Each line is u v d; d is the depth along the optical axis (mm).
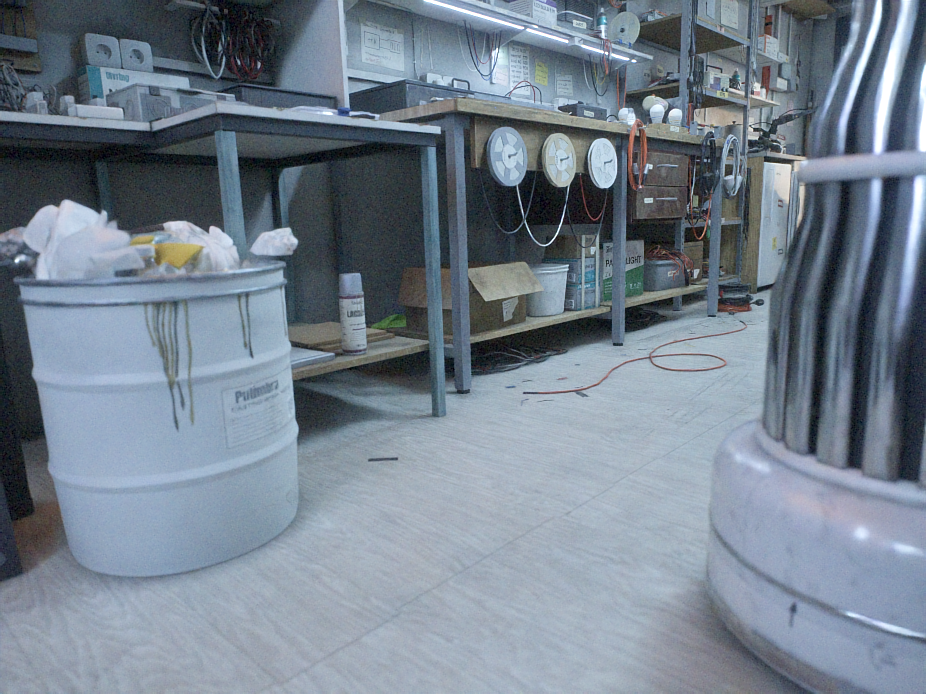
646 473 1381
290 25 2034
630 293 3025
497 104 1953
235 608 942
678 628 862
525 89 3102
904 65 650
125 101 1567
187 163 1964
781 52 5392
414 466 1465
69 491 1027
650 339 2854
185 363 984
